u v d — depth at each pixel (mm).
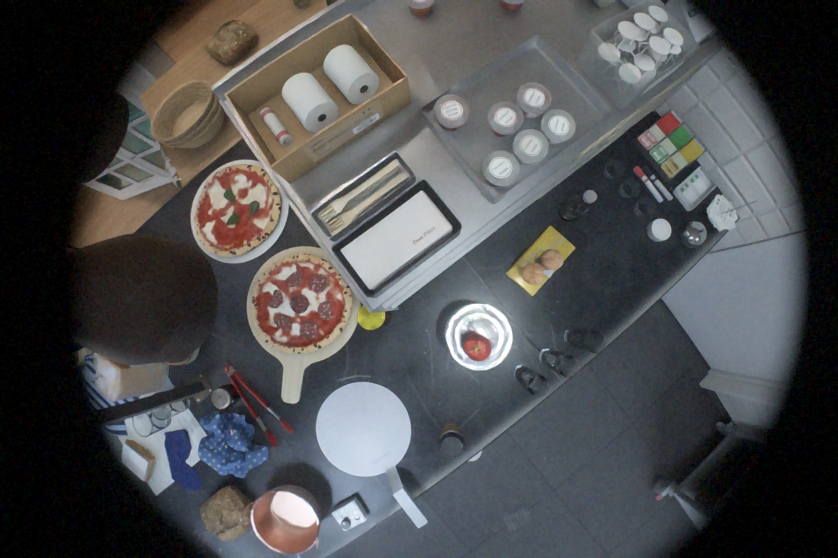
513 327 913
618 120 584
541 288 925
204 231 925
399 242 515
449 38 602
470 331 766
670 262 933
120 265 300
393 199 566
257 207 934
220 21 2056
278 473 867
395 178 549
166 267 346
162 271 340
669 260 934
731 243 1046
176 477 857
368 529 851
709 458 1549
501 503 1715
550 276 900
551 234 915
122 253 310
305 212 564
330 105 531
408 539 1692
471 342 705
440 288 925
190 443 868
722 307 1415
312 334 889
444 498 1719
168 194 1909
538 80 588
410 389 895
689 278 1513
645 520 1693
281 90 582
